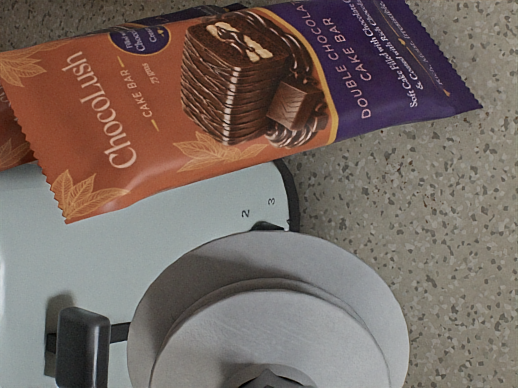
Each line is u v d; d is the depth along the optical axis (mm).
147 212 408
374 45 416
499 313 432
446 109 420
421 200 454
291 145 381
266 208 466
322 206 488
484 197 435
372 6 434
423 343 456
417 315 458
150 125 352
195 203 430
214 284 151
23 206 365
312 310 141
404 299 462
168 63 370
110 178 342
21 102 350
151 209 409
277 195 473
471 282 440
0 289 359
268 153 376
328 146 484
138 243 404
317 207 490
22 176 370
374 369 143
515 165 425
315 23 410
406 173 459
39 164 340
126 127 348
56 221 373
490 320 435
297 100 385
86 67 357
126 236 398
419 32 445
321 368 141
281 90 384
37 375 374
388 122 407
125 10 566
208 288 151
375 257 471
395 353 156
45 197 372
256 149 370
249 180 461
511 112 425
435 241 451
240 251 151
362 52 411
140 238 404
